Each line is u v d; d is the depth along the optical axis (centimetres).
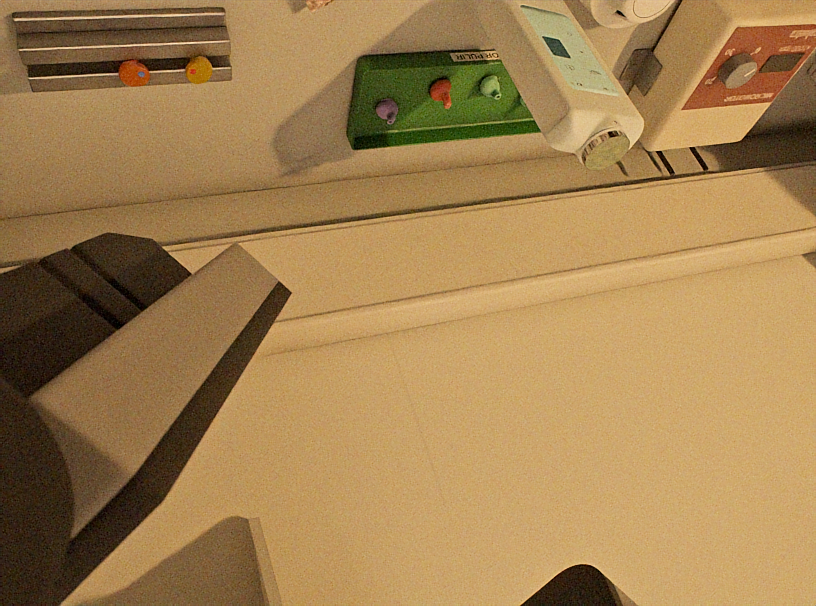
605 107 49.2
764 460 66.3
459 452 60.7
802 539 62.4
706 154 88.6
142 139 60.7
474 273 65.8
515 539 57.3
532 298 69.2
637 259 70.9
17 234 62.7
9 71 51.3
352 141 66.3
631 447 64.3
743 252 76.5
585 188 80.6
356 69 61.0
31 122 55.6
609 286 72.7
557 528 58.6
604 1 60.1
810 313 78.4
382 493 57.3
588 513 59.8
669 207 76.3
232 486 55.3
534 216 71.5
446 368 65.1
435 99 66.1
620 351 70.2
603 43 68.8
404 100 66.6
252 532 50.8
